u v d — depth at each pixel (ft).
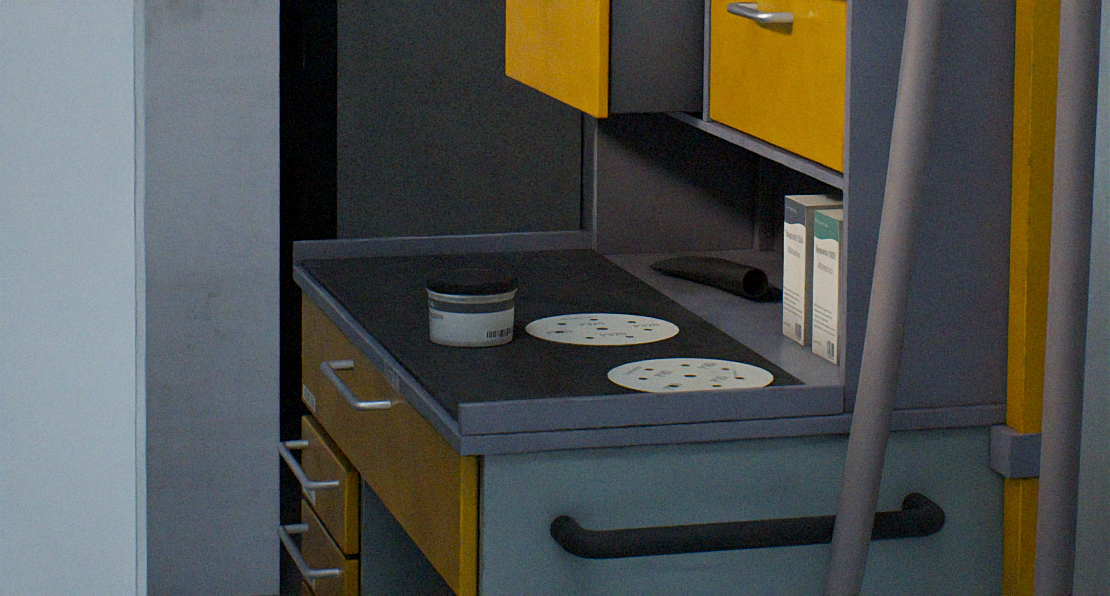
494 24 20.752
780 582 8.244
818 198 9.246
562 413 8.000
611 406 8.036
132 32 5.063
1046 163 8.204
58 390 5.087
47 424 5.087
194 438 16.043
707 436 8.122
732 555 8.197
